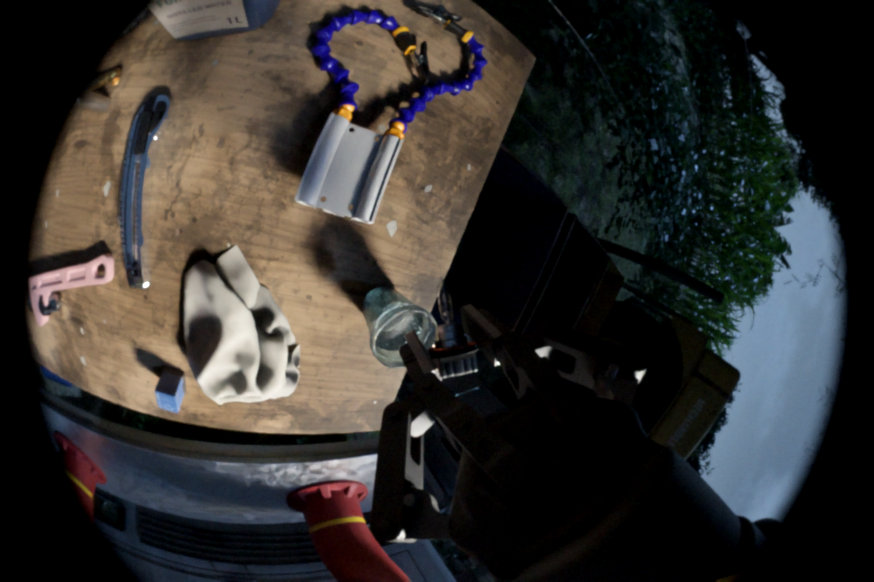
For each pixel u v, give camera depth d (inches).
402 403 3.93
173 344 6.07
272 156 5.96
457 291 45.32
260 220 6.68
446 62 6.88
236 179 5.63
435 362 5.76
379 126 7.22
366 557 11.06
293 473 13.38
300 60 4.68
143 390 5.33
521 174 25.45
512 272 35.70
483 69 7.61
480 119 8.79
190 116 3.58
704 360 41.45
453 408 3.47
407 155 8.24
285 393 9.07
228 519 11.93
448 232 10.62
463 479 2.72
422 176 8.91
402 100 7.09
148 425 26.25
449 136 8.58
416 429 3.95
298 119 5.80
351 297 9.69
